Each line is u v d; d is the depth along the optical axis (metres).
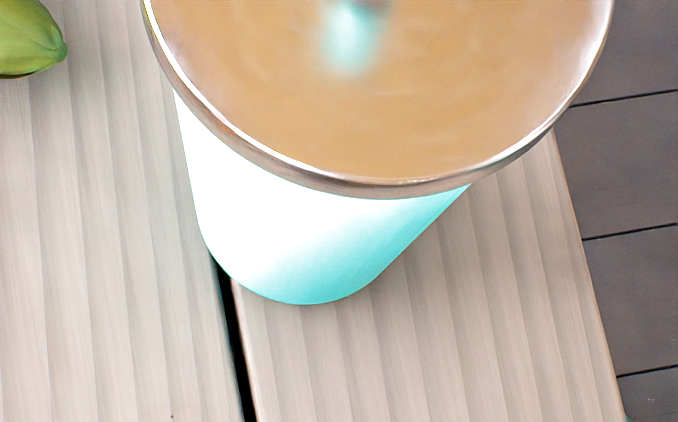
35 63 0.446
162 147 0.473
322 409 0.454
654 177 1.421
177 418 0.449
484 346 0.465
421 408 0.457
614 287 1.384
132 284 0.459
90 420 0.446
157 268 0.461
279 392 0.454
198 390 0.452
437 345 0.464
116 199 0.466
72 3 0.484
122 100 0.476
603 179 1.414
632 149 1.427
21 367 0.448
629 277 1.389
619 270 1.390
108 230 0.463
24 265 0.457
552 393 0.463
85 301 0.456
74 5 0.483
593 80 1.443
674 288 1.391
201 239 0.466
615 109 1.437
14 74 0.450
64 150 0.469
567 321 0.471
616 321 1.375
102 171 0.468
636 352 1.368
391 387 0.458
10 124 0.469
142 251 0.462
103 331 0.454
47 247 0.459
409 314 0.466
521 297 0.471
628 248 1.397
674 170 1.425
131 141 0.472
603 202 1.408
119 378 0.450
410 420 0.456
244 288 0.462
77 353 0.451
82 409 0.446
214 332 0.457
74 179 0.467
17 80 0.474
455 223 0.476
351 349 0.460
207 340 0.456
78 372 0.449
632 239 1.400
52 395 0.446
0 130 0.468
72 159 0.468
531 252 0.476
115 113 0.474
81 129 0.472
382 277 0.468
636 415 1.351
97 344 0.452
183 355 0.454
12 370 0.447
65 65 0.477
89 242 0.461
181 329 0.457
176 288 0.460
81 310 0.455
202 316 0.458
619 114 1.436
